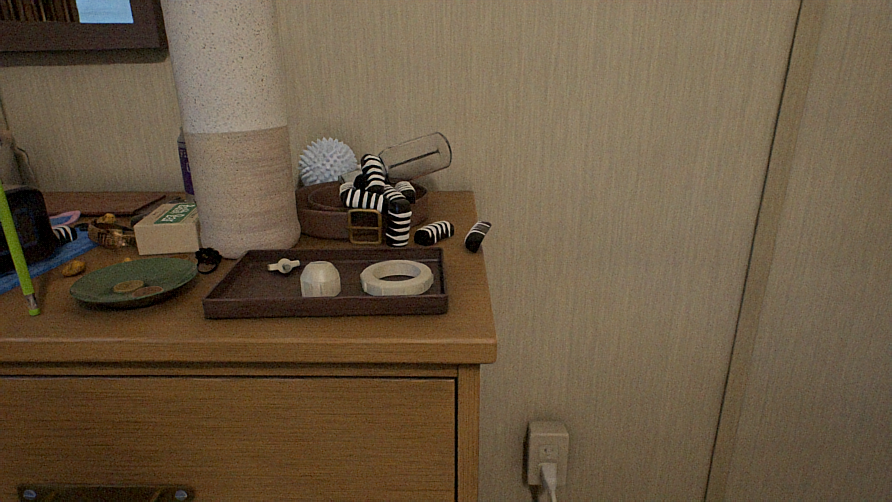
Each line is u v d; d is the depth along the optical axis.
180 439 0.451
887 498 1.032
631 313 0.924
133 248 0.603
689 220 0.867
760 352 0.941
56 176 0.876
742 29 0.773
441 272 0.513
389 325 0.422
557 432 0.971
